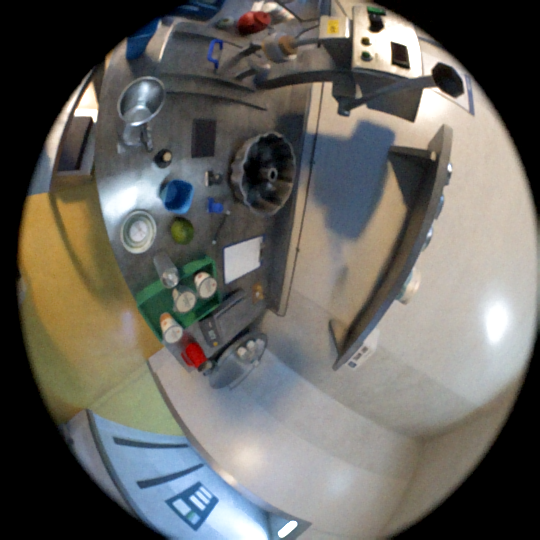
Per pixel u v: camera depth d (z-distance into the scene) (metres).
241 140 0.373
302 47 0.205
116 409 0.695
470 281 0.264
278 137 0.368
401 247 0.420
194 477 1.109
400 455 0.559
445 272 0.351
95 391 0.463
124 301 0.806
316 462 0.722
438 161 0.162
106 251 0.577
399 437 0.735
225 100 0.252
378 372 0.736
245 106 0.305
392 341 0.614
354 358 0.615
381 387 0.755
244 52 0.144
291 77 0.214
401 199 0.395
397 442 0.699
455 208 0.250
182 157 0.270
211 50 0.091
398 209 0.418
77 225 0.306
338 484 0.510
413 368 0.555
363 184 0.467
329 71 0.156
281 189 0.552
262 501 0.401
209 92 0.198
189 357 0.529
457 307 0.330
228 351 0.869
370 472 0.530
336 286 0.733
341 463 0.683
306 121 0.430
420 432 0.562
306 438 0.910
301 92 0.355
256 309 0.939
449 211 0.274
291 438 0.910
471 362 0.259
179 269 0.404
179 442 1.924
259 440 0.873
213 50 0.104
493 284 0.161
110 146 0.105
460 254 0.283
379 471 0.505
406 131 0.262
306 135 0.504
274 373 1.390
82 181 0.183
